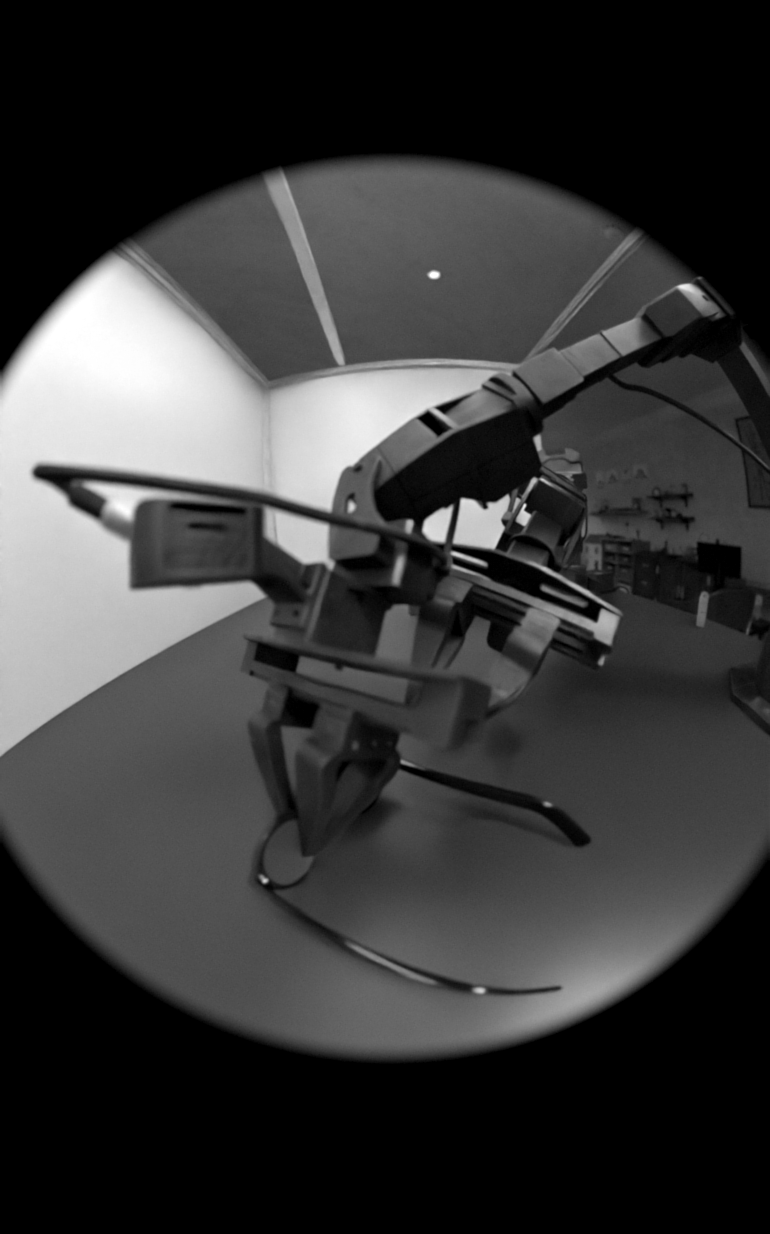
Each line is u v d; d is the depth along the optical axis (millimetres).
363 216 482
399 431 158
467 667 372
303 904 97
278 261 707
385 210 448
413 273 934
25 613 193
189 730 254
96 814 114
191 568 74
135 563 63
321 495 1137
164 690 342
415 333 1577
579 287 785
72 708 256
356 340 1628
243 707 306
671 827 90
